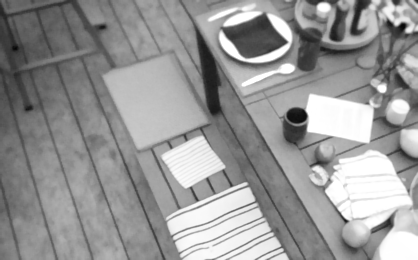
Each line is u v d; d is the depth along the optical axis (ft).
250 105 4.123
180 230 4.385
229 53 4.326
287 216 6.309
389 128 4.058
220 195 4.584
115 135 6.869
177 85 5.420
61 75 7.410
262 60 4.307
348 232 3.315
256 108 4.109
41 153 6.666
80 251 5.948
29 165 6.565
